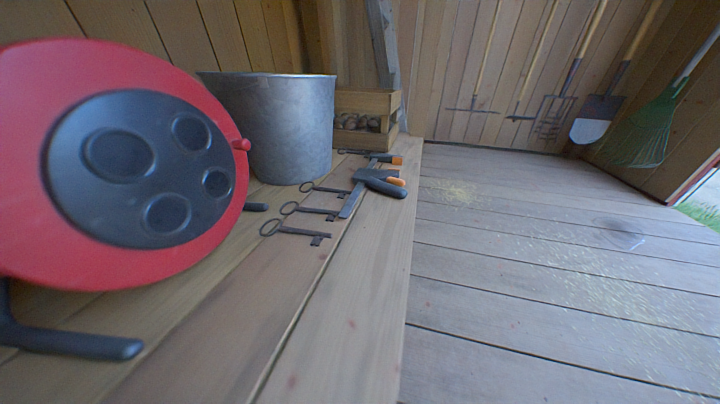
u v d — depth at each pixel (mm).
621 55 1030
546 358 365
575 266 549
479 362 355
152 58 179
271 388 169
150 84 179
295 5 770
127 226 162
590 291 483
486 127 1377
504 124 1342
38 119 120
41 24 269
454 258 562
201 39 474
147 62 176
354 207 407
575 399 314
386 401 165
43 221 124
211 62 505
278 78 330
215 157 247
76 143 132
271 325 212
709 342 386
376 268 281
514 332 399
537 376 339
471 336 391
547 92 1191
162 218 189
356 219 374
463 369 346
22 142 114
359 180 475
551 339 389
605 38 1010
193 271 264
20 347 173
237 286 249
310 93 378
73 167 131
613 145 1002
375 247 315
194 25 455
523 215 751
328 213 378
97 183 143
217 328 207
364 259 294
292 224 355
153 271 190
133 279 174
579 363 356
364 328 213
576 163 1260
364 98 592
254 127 372
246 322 213
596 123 1119
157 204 184
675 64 859
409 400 310
